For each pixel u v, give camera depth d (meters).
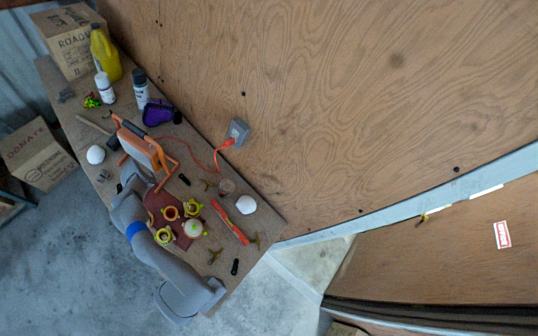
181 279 0.218
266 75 0.447
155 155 0.541
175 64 0.639
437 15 0.173
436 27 0.184
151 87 0.827
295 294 1.606
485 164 0.244
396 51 0.247
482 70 0.175
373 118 0.355
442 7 0.161
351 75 0.327
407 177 0.380
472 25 0.150
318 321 1.568
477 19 0.142
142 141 0.528
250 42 0.404
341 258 1.967
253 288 1.488
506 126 0.187
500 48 0.142
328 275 1.819
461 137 0.254
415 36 0.213
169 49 0.600
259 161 0.706
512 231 0.608
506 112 0.178
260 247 0.743
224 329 1.248
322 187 0.585
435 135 0.287
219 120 0.699
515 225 0.608
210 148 0.839
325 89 0.381
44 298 0.739
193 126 0.865
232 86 0.542
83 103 0.630
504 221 0.683
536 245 0.460
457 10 0.151
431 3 0.167
